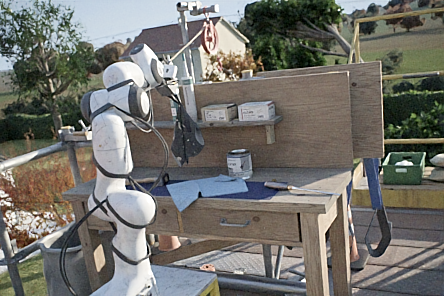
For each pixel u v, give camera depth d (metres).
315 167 2.172
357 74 2.090
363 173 4.716
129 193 1.477
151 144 2.544
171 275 1.756
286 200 1.806
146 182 2.250
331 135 2.091
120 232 1.495
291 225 1.824
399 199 3.742
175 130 2.158
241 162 2.117
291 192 1.888
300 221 1.801
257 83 2.169
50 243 2.721
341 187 1.923
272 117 2.131
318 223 1.770
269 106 2.095
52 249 2.495
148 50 1.883
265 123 2.088
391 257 3.047
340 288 2.234
